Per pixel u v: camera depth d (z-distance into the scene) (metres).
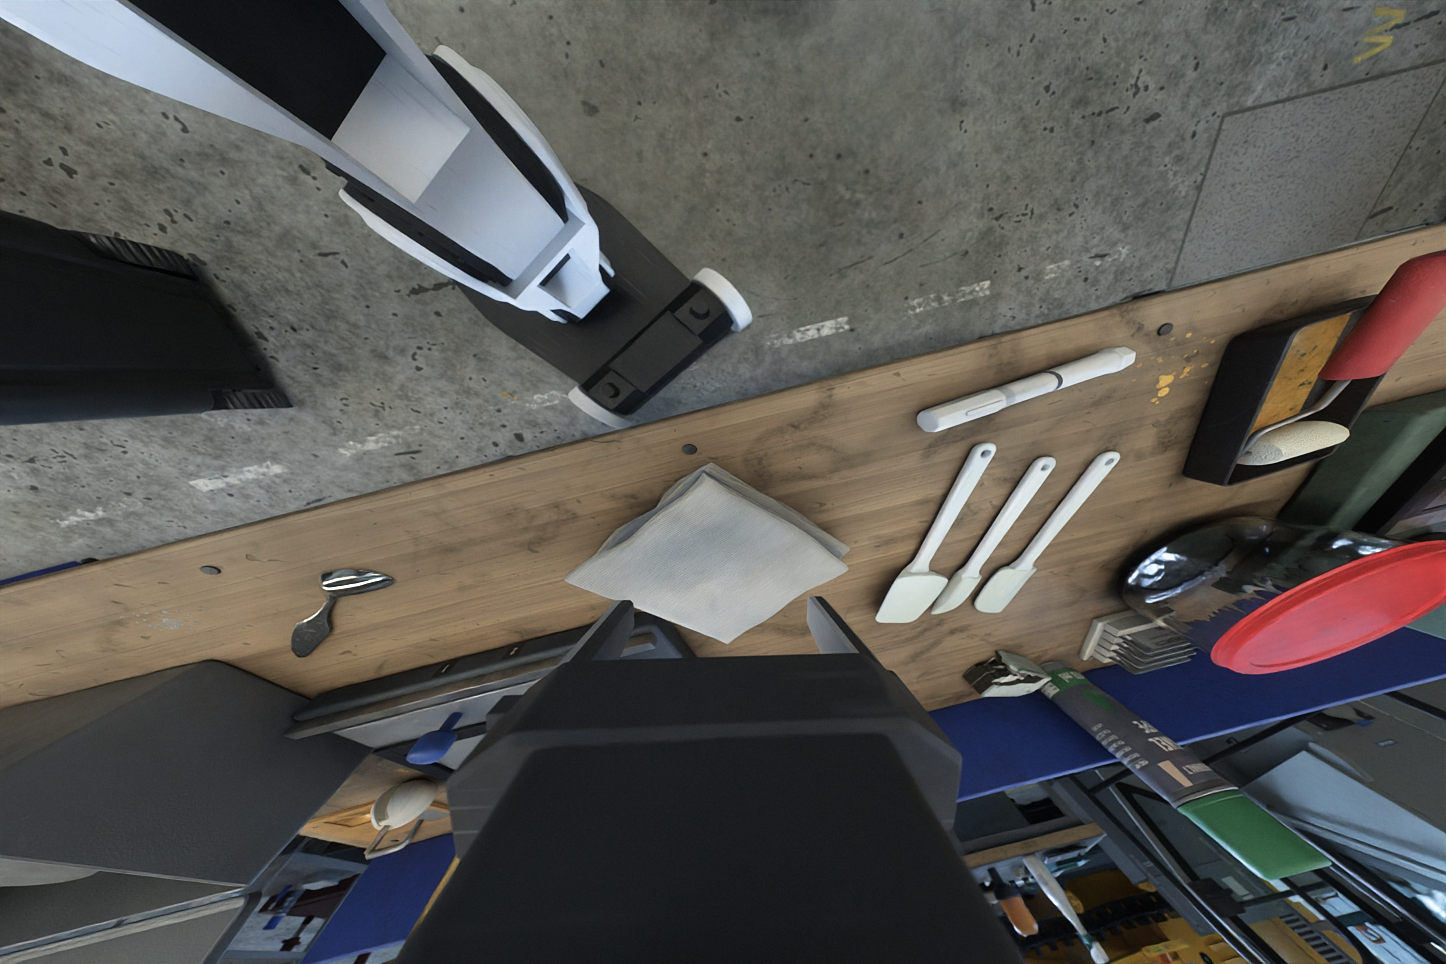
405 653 0.261
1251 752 1.788
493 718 0.077
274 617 0.226
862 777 0.055
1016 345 0.195
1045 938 3.515
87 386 0.566
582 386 0.778
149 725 0.204
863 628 0.328
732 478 0.200
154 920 0.212
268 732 0.245
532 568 0.234
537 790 0.053
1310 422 0.234
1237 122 0.822
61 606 0.201
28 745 0.182
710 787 0.053
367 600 0.229
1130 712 0.356
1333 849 1.542
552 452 0.192
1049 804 4.391
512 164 0.252
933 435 0.221
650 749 0.060
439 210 0.244
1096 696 0.373
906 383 0.199
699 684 0.075
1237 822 0.269
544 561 0.232
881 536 0.264
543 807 0.050
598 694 0.072
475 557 0.223
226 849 0.212
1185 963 3.367
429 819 0.411
